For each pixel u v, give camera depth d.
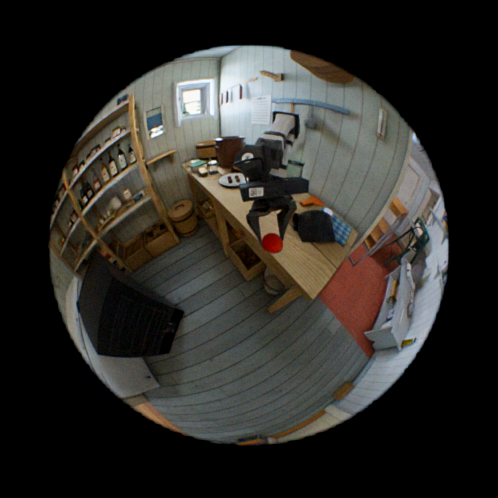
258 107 0.506
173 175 1.092
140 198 0.791
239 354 0.788
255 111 0.550
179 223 1.269
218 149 0.738
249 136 0.778
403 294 0.476
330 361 0.653
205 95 0.555
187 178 1.232
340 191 0.508
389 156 0.157
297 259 0.420
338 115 0.229
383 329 0.477
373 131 0.145
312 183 0.634
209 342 0.837
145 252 1.149
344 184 0.466
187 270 1.230
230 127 0.853
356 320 0.866
